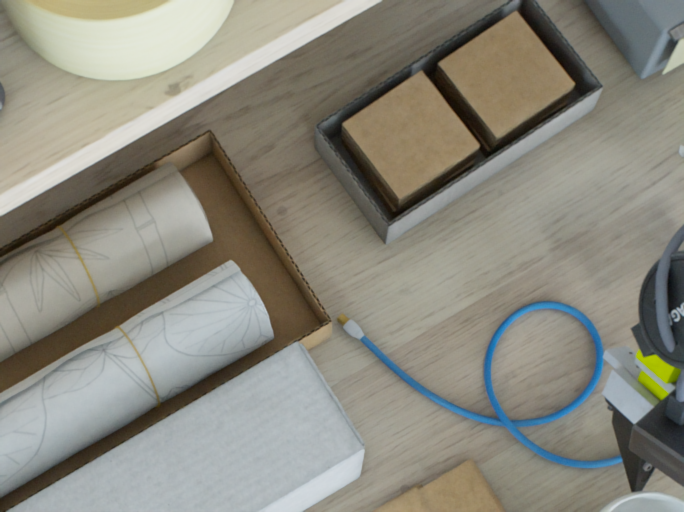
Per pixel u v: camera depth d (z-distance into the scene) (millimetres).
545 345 943
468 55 946
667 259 650
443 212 965
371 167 939
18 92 578
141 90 576
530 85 940
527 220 962
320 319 939
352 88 987
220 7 568
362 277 957
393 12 998
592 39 989
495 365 941
